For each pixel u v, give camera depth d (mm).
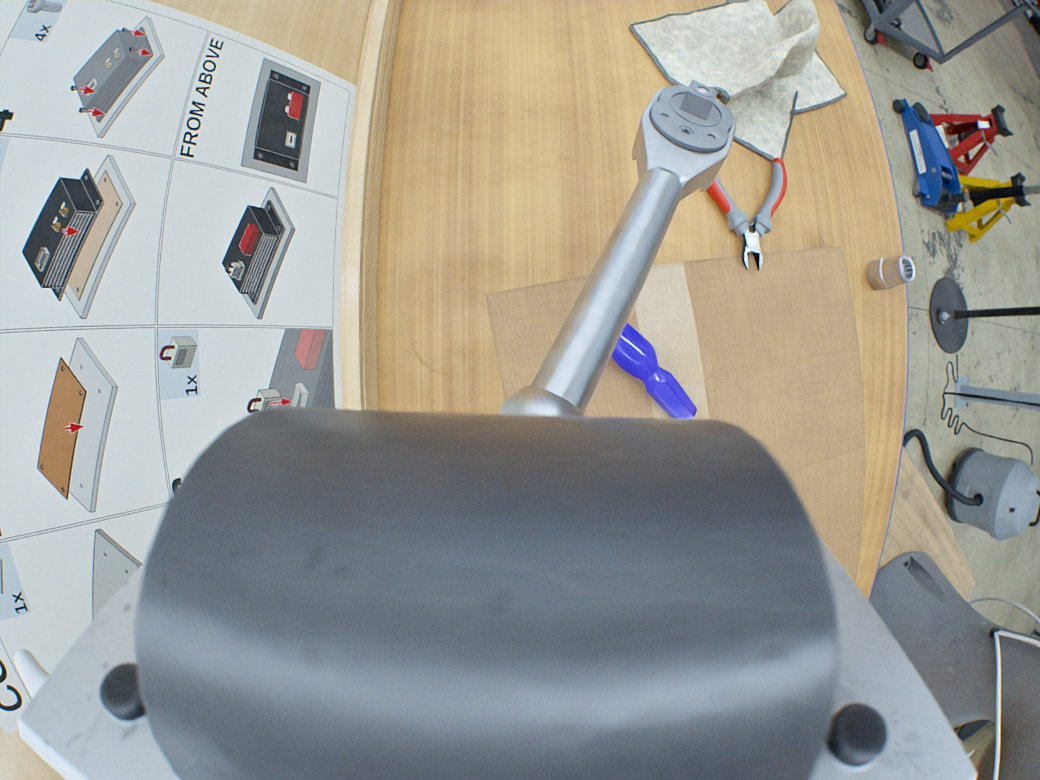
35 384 117
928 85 1026
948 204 997
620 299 114
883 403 319
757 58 250
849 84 285
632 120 304
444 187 314
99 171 131
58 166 109
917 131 994
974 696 189
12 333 104
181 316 191
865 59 1045
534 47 298
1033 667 137
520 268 319
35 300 114
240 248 220
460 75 303
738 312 313
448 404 331
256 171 220
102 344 151
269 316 245
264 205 230
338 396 300
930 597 331
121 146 138
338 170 278
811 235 307
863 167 296
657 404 322
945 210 1049
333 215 281
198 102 171
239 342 227
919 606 333
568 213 314
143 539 169
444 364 328
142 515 171
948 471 1211
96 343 147
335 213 282
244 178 213
